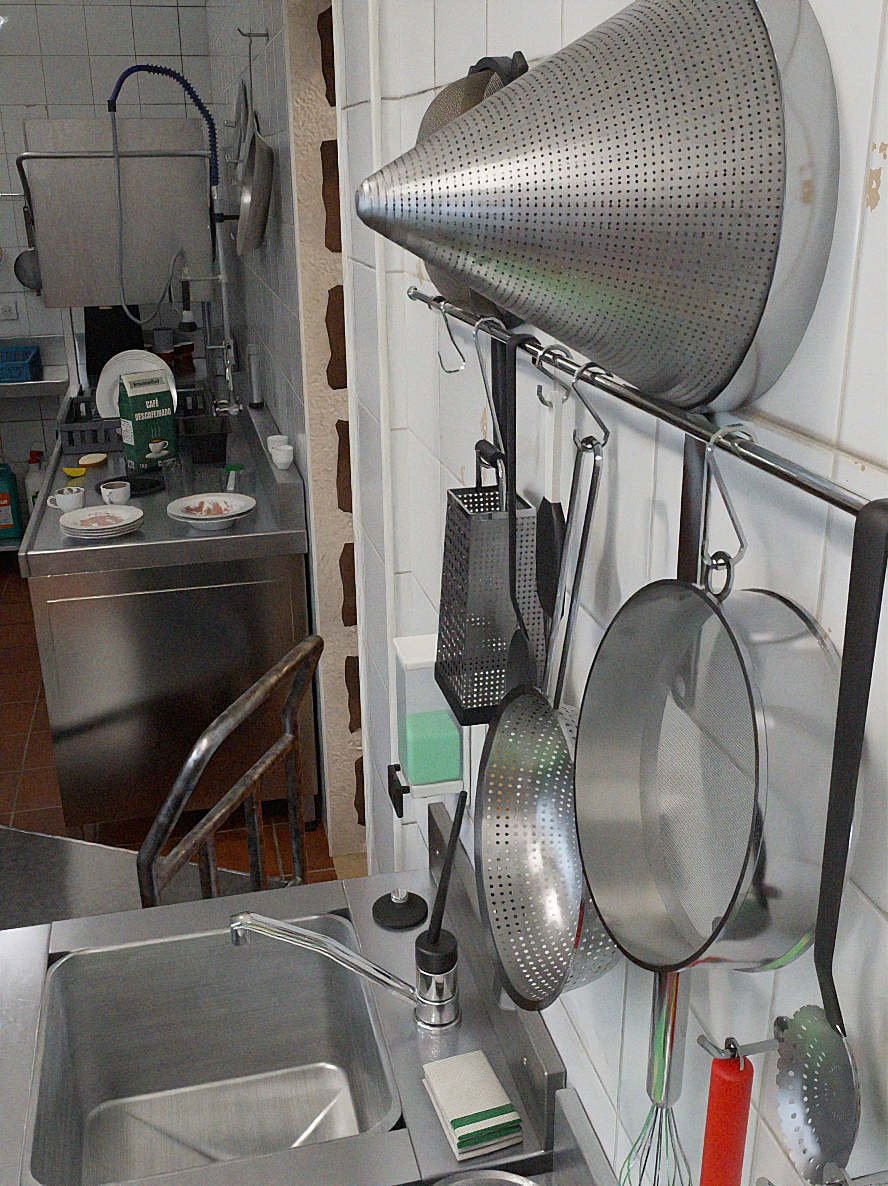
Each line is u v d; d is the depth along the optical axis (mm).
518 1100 1157
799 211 509
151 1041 1447
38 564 2723
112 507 2983
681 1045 706
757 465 513
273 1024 1483
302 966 1466
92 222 4071
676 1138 810
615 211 531
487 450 960
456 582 998
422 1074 1192
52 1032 1295
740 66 509
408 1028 1256
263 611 2903
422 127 951
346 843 3067
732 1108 621
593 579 871
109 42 5036
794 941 539
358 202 568
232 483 3326
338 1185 1062
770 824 504
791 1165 642
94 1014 1414
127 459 3481
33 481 5174
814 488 467
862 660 436
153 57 5099
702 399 602
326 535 2752
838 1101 527
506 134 543
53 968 1357
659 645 679
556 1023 1086
